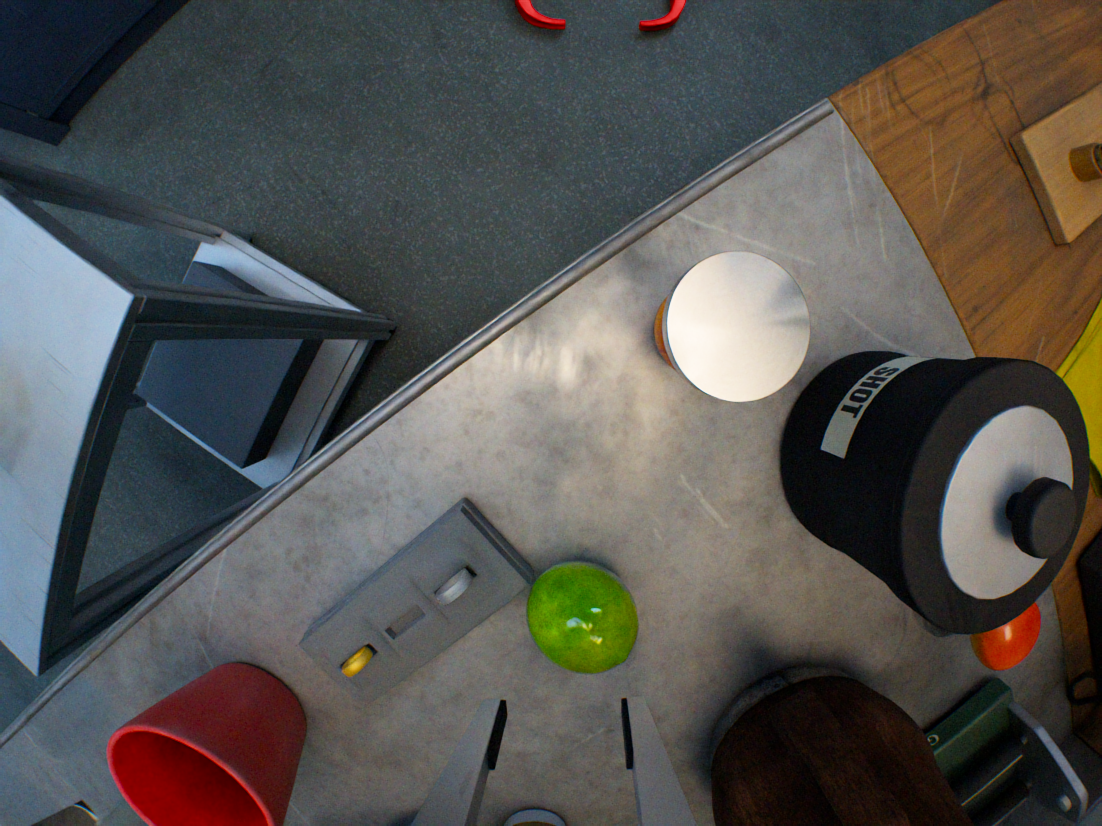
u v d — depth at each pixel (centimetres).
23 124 92.6
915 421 18.2
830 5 105.5
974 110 26.3
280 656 31.2
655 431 29.2
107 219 113.4
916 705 31.8
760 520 29.8
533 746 31.9
